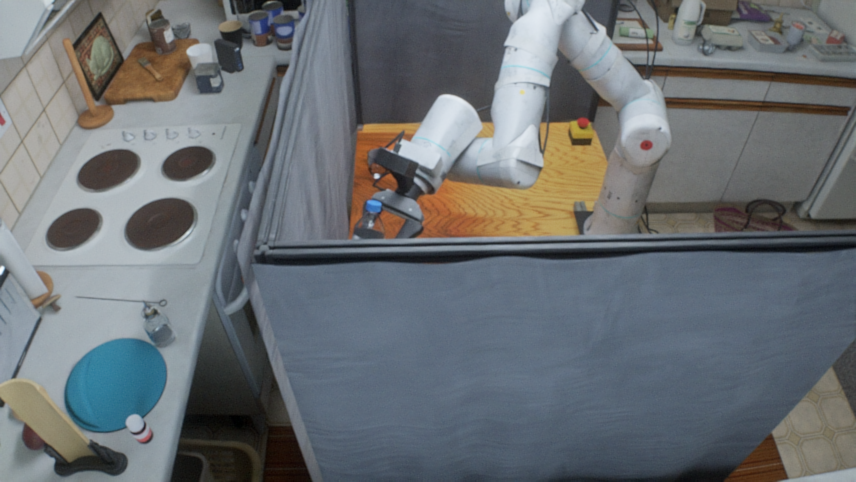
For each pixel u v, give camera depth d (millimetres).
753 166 2560
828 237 652
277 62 2129
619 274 648
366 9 1771
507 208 1775
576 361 774
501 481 1075
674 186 2642
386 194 1171
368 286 649
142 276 1392
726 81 2234
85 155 1712
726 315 714
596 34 1283
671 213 2860
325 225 1327
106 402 1149
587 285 656
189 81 2003
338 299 660
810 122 2376
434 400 827
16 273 1250
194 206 1538
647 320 723
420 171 1147
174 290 1364
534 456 995
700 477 1158
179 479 1732
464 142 1200
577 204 1744
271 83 2131
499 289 666
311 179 1116
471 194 1817
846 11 2314
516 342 739
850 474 1024
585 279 648
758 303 696
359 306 673
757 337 747
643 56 2143
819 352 803
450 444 944
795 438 2015
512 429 913
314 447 951
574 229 1715
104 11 2006
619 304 693
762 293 682
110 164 1660
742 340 753
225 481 1921
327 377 775
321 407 836
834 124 2382
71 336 1266
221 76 1940
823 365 829
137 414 1134
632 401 883
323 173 1254
